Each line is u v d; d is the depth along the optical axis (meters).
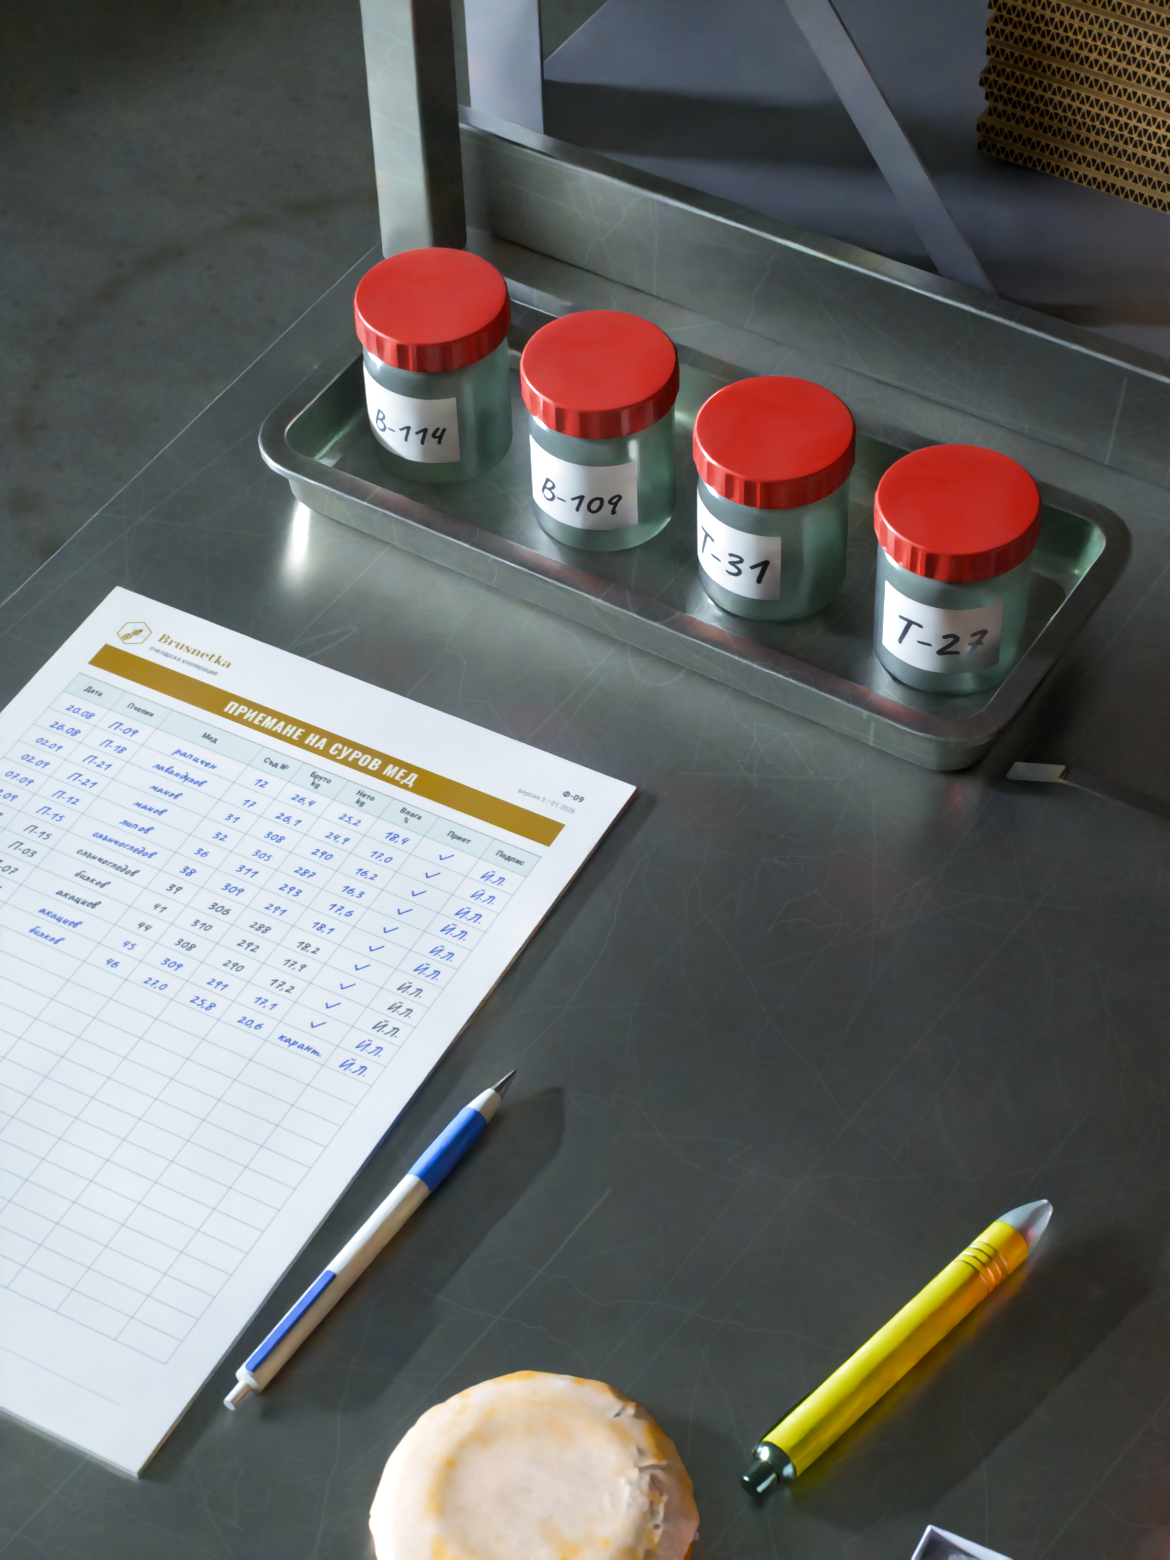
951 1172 1.029
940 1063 1.057
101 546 1.226
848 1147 1.036
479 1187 1.030
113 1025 1.072
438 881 1.109
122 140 2.882
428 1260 1.012
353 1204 1.027
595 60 1.386
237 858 1.118
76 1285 1.006
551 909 1.103
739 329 1.299
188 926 1.099
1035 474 1.240
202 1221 1.020
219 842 1.123
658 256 1.297
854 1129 1.041
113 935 1.097
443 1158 1.027
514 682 1.174
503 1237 1.017
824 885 1.108
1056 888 1.105
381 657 1.184
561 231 1.317
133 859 1.119
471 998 1.076
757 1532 0.947
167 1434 0.972
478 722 1.162
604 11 1.409
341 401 1.249
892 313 1.249
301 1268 1.011
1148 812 1.111
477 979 1.081
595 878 1.113
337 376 1.242
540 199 1.312
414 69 1.254
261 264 2.765
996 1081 1.052
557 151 1.296
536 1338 0.993
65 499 2.579
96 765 1.149
